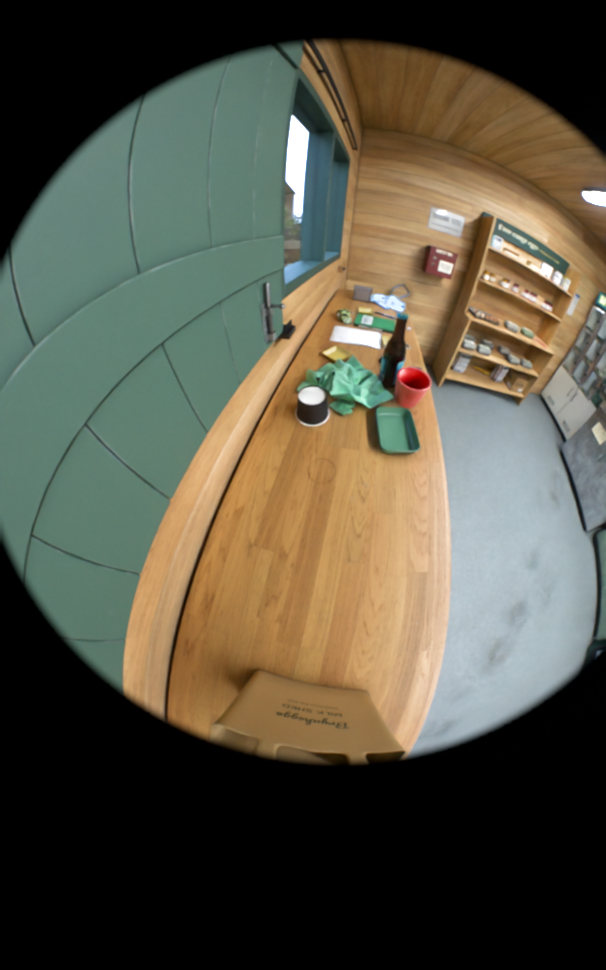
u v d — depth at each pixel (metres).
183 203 0.127
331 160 0.546
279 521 0.383
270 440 0.521
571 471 1.306
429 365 2.436
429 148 0.821
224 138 0.104
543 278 1.266
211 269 0.215
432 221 1.352
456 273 1.647
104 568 0.082
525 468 1.452
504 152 0.478
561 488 1.261
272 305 0.413
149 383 0.176
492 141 0.422
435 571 0.319
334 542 0.364
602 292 0.927
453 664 0.445
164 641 0.127
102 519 0.103
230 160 0.143
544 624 0.420
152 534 0.174
